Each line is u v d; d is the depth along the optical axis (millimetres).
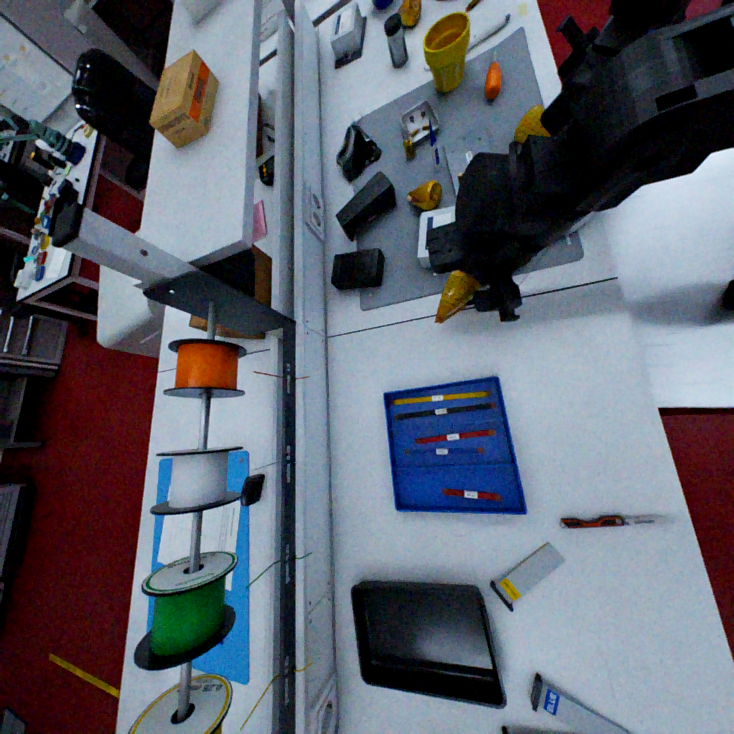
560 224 241
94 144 2036
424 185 595
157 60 3684
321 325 676
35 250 2121
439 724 453
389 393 571
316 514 549
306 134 746
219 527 708
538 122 530
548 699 400
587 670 397
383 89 770
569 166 210
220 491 355
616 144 170
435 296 595
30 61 1905
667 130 161
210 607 318
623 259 526
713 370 449
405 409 571
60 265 1857
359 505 576
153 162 498
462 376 541
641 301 504
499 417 499
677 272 491
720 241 475
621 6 316
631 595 393
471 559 479
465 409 515
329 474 617
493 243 304
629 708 374
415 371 581
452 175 623
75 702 2081
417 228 641
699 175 504
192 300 412
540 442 470
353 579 553
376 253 625
